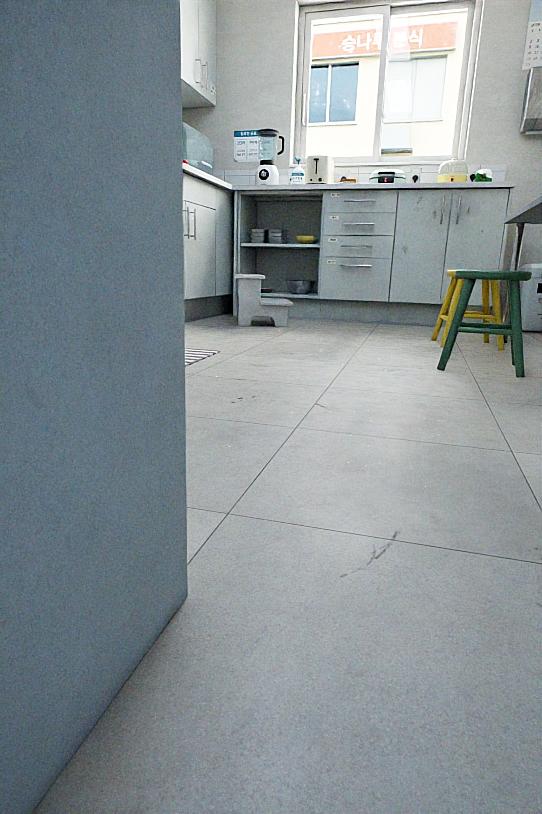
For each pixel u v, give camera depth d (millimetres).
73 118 314
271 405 1366
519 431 1205
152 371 441
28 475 307
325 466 956
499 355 2317
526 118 3234
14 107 270
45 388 313
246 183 3909
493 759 390
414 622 539
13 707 314
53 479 329
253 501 805
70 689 370
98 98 336
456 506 809
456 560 657
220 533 706
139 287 408
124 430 407
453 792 365
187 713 422
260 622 532
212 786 364
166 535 501
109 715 418
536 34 3219
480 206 3160
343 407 1368
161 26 402
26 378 297
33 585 321
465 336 2973
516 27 3246
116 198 366
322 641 507
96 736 399
